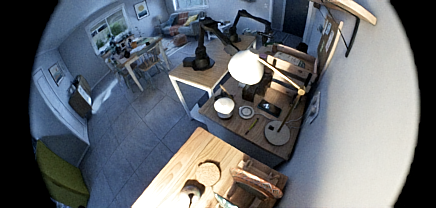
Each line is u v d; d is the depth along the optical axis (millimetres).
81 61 1879
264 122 691
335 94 317
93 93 2463
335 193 118
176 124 1592
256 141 624
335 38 364
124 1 2196
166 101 1873
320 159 255
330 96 362
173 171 439
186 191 371
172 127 1566
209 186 401
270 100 788
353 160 118
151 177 1139
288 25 3397
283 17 3274
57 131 550
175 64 2571
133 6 2640
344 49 282
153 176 1149
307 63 729
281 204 310
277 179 393
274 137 602
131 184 1049
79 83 1539
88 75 2354
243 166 434
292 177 384
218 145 506
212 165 449
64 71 1139
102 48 2501
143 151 1349
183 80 964
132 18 2924
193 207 347
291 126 650
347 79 242
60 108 733
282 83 861
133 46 1778
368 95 125
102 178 1008
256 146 659
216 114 751
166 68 2513
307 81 624
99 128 1600
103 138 1461
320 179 199
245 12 971
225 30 3466
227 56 1110
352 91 200
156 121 1641
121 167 1178
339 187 117
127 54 1495
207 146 506
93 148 1314
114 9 2072
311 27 1948
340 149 181
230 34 1274
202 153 487
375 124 87
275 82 799
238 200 360
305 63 728
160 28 3762
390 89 53
